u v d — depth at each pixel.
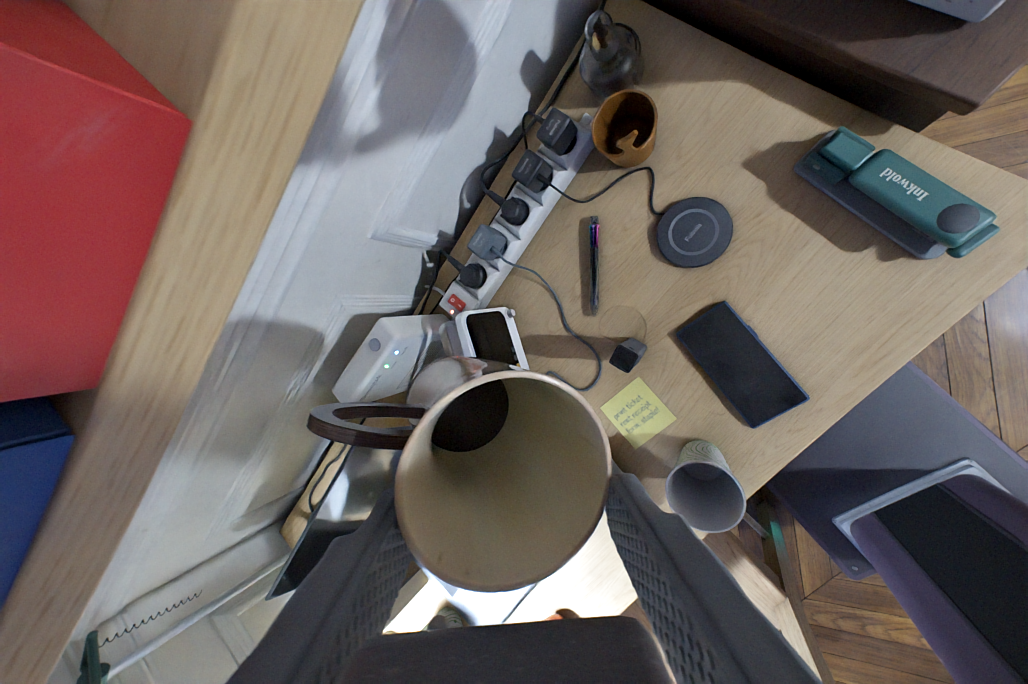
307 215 0.444
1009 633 0.554
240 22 0.077
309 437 0.775
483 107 0.547
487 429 0.271
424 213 0.597
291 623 0.086
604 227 0.570
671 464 0.554
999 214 0.418
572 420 0.185
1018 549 0.631
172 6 0.082
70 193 0.077
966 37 0.381
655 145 0.537
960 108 0.392
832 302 0.472
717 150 0.509
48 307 0.086
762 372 0.495
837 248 0.468
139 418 0.117
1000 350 0.971
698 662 0.082
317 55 0.090
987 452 0.808
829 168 0.435
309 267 0.506
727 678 0.071
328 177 0.433
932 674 1.063
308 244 0.466
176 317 0.105
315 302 0.554
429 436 0.152
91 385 0.103
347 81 0.373
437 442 0.261
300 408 0.687
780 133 0.482
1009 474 0.800
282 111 0.091
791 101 0.477
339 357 0.675
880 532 0.808
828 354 0.477
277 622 0.087
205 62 0.080
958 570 0.656
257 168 0.095
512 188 0.623
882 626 1.092
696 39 0.511
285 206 0.410
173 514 0.622
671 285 0.540
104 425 0.110
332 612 0.089
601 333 0.581
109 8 0.091
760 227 0.496
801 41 0.435
